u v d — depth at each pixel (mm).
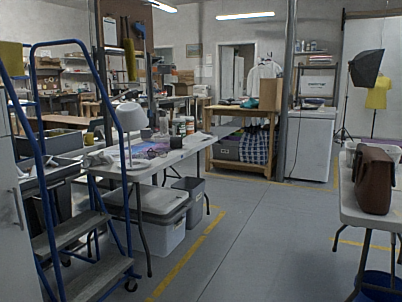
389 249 2116
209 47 7208
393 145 1678
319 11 6042
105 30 2071
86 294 1362
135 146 2204
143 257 2071
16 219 1046
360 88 5781
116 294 1708
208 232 2398
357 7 5739
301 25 6254
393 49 5382
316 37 6193
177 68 7697
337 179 3626
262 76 5967
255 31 6676
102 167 1693
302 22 6231
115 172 1606
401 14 5304
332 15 5961
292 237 2318
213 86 7409
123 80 8424
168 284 1796
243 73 9087
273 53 6633
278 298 1670
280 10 6350
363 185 1117
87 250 2154
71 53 7194
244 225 2517
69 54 7142
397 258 2006
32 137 1053
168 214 1955
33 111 6517
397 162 1546
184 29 7359
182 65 7619
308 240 2273
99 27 2041
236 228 2461
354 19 5544
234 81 8373
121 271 1543
